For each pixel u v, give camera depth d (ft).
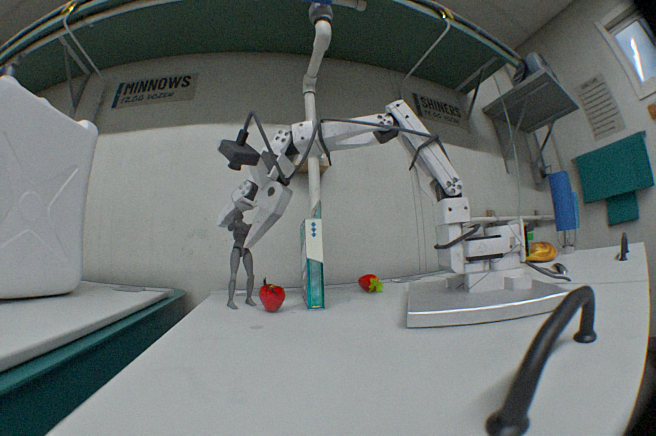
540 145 3.099
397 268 2.069
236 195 1.060
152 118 1.895
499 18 2.941
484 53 1.836
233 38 1.951
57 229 0.718
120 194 1.740
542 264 1.096
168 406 0.255
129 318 0.790
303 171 2.006
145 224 1.750
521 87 1.932
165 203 1.809
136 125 1.856
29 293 0.524
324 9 1.320
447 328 0.547
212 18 1.639
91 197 1.675
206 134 1.963
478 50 1.822
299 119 2.139
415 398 0.275
